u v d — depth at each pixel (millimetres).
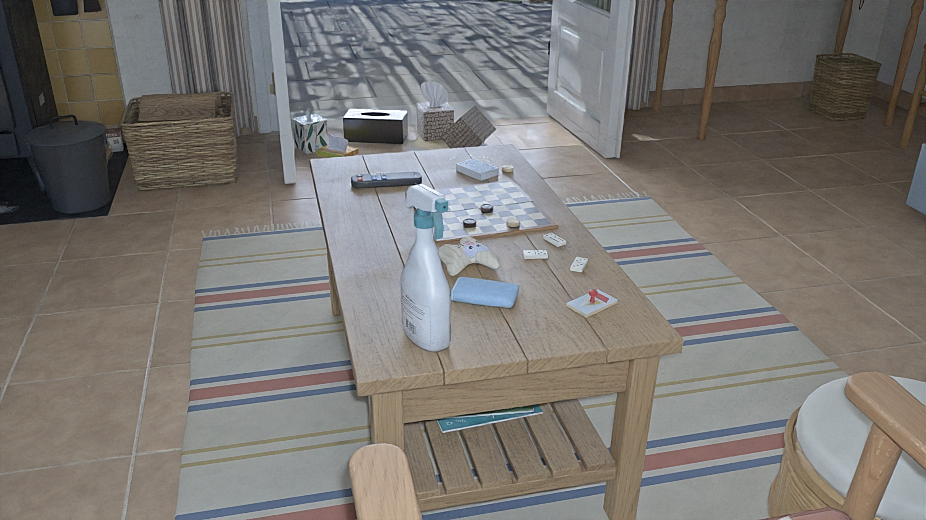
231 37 3356
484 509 1609
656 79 3969
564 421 1608
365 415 1868
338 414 1871
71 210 2844
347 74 4542
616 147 3334
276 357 2073
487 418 1607
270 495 1640
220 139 3006
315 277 2449
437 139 3562
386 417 1324
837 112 3803
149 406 1899
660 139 3597
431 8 6291
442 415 1368
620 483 1521
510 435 1570
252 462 1726
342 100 4099
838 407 1331
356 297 1478
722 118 3865
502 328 1388
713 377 2005
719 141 3573
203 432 1811
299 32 5511
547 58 4896
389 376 1263
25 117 2898
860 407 986
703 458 1743
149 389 1957
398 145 3505
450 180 1981
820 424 1299
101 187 2876
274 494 1642
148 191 3043
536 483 1485
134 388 1960
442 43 5230
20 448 1765
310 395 1933
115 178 3148
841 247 2654
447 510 1606
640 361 1394
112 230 2742
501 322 1405
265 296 2347
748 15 3924
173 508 1612
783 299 2353
